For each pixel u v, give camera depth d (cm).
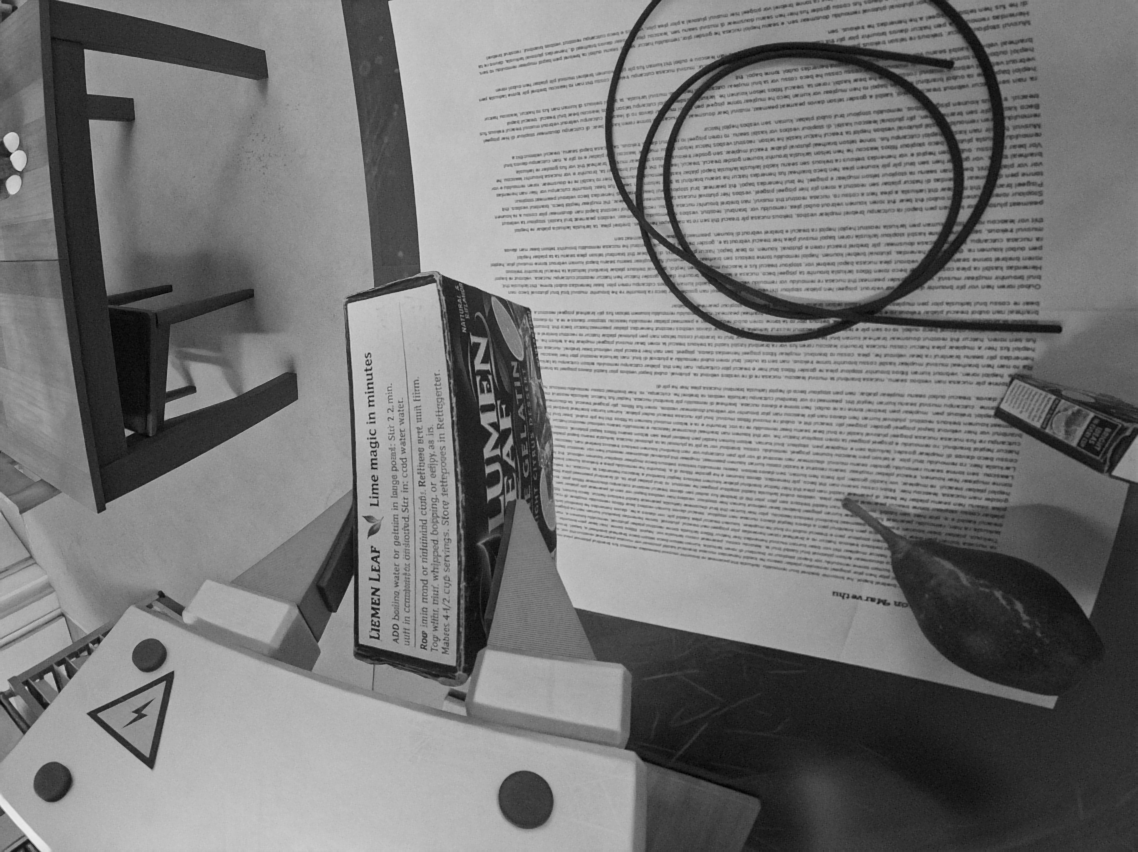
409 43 36.8
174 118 181.2
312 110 142.1
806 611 18.3
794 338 19.9
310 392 152.2
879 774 13.6
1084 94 9.2
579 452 30.2
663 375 26.1
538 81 30.5
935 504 14.0
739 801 18.5
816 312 18.8
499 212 33.6
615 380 28.4
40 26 95.9
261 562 10.2
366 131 40.6
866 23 15.8
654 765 23.5
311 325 149.9
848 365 17.8
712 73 22.4
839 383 18.2
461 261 36.0
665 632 24.7
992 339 12.5
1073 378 9.9
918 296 15.1
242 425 135.9
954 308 13.8
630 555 27.1
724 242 23.0
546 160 30.8
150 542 222.2
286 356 157.4
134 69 193.9
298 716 5.5
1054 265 10.5
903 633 14.2
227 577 187.3
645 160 25.9
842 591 17.0
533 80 30.7
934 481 14.1
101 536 254.7
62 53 101.1
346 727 5.1
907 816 12.1
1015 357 11.7
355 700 5.4
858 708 15.2
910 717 13.2
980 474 12.6
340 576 9.8
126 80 197.9
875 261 16.7
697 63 23.0
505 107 32.4
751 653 20.3
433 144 36.6
